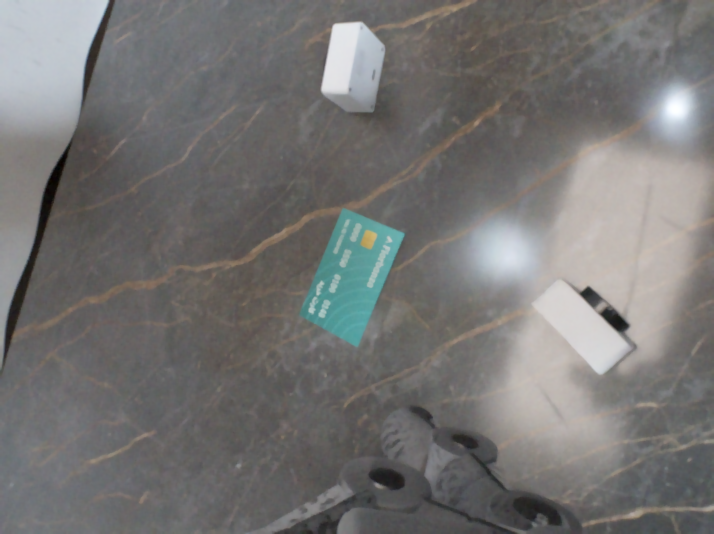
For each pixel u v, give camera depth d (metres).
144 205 0.521
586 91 0.353
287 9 0.471
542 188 0.359
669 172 0.327
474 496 0.135
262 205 0.459
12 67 0.519
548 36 0.368
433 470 0.153
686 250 0.318
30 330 0.575
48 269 0.573
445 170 0.390
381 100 0.420
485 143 0.379
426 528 0.053
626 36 0.346
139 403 0.495
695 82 0.326
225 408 0.452
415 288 0.390
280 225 0.448
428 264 0.388
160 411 0.482
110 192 0.544
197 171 0.496
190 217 0.493
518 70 0.375
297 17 0.465
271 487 0.424
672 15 0.336
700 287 0.313
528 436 0.345
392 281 0.398
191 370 0.472
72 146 0.579
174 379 0.480
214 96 0.497
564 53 0.362
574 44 0.360
